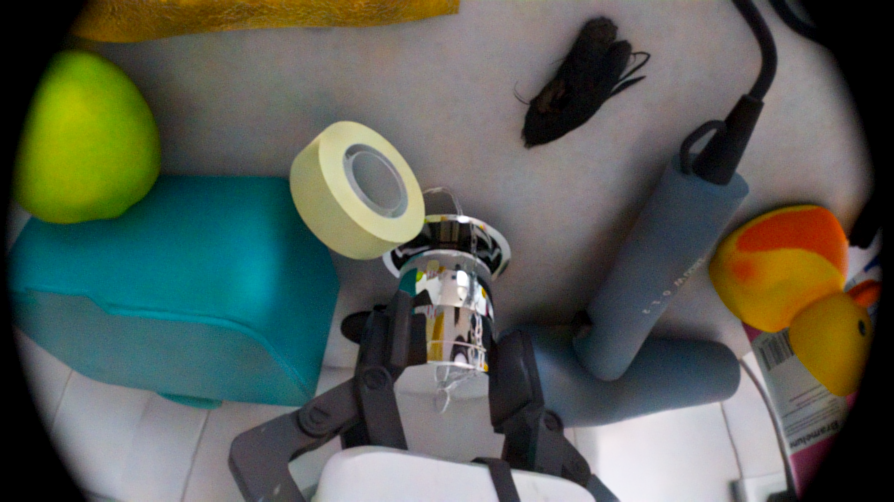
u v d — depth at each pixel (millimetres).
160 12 105
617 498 145
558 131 148
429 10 117
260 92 151
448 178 185
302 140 170
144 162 135
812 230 172
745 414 432
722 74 136
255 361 160
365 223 135
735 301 206
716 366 282
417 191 172
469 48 136
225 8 106
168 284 141
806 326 167
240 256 151
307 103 155
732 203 143
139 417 374
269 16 111
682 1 117
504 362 180
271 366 164
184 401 310
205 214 165
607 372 241
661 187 163
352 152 157
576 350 251
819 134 152
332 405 121
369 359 140
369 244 142
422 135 166
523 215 204
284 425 111
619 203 195
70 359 186
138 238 155
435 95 151
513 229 214
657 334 314
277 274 158
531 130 153
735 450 404
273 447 105
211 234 158
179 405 391
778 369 236
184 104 155
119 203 132
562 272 245
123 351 164
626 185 185
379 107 156
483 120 159
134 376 195
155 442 364
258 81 147
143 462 349
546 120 147
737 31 122
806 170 169
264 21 114
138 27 109
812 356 163
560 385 242
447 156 175
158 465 350
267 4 106
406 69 143
